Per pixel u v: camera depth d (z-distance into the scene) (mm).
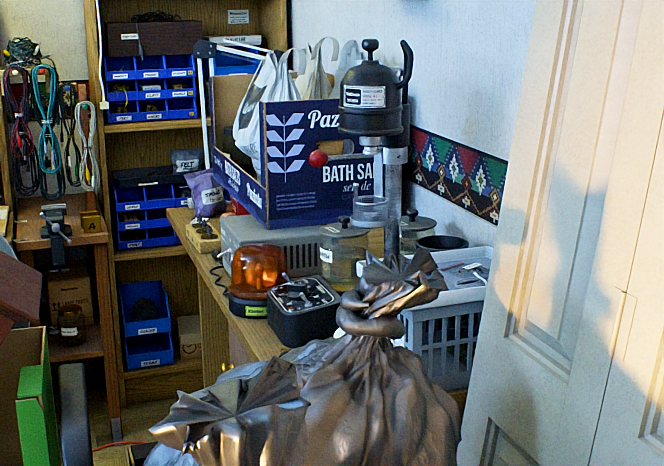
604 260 1044
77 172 2670
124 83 2738
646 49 989
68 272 2825
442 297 1352
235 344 2024
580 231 1100
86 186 2590
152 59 2819
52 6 2836
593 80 1084
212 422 646
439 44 1785
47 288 2776
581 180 1098
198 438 632
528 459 1200
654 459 943
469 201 1726
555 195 1150
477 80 1646
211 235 2159
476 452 1304
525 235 1218
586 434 1058
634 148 1002
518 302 1234
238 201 2114
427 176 1904
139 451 1591
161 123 2715
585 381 1067
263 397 685
